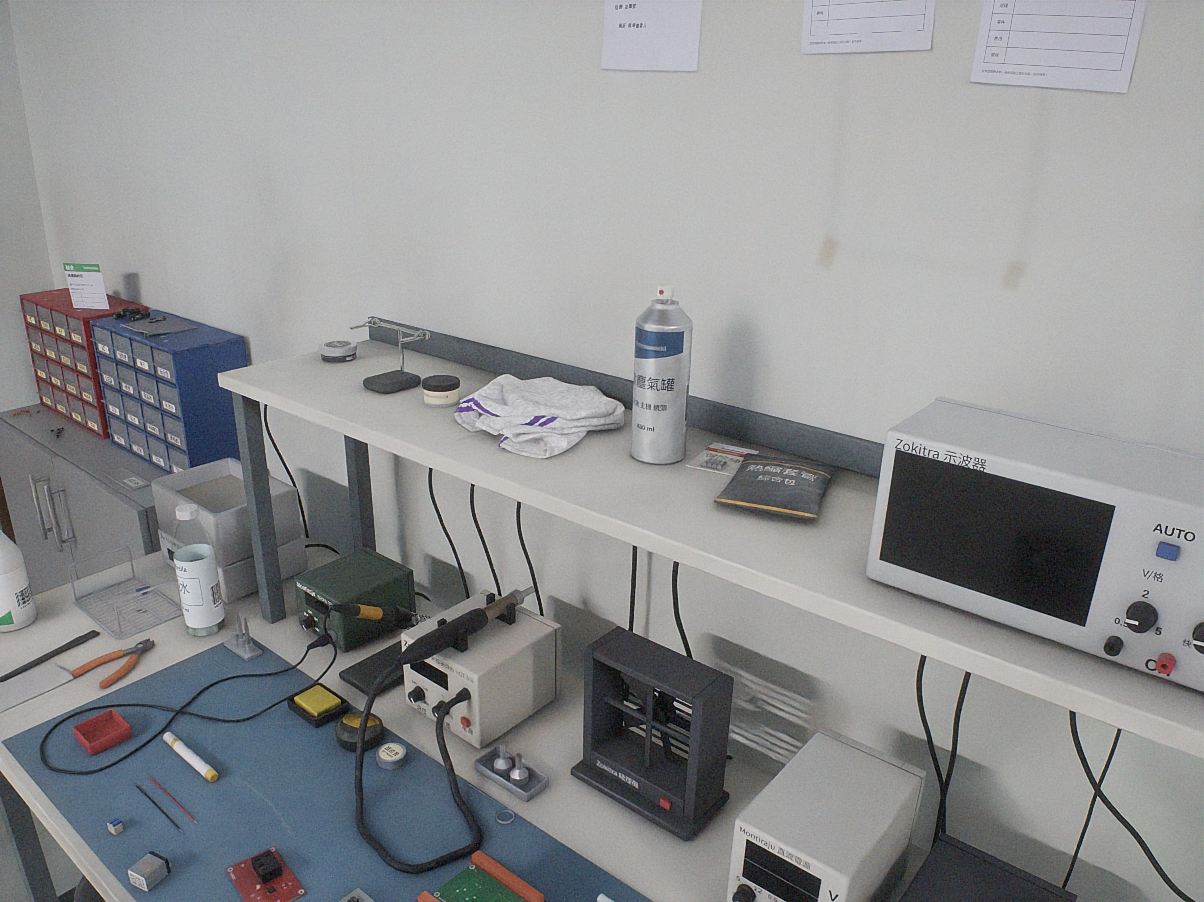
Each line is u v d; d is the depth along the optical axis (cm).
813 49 98.3
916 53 91.9
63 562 220.1
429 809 114.9
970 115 90.3
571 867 106.6
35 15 218.1
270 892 101.0
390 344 158.5
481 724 123.9
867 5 93.5
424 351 152.9
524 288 136.4
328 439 182.4
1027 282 91.3
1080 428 78.9
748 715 131.4
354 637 146.8
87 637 148.1
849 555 88.1
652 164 116.1
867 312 103.3
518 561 154.8
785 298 109.4
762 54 102.5
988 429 78.0
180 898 100.1
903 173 96.3
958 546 75.9
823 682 121.3
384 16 139.5
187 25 175.3
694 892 103.7
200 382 185.1
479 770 121.6
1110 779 99.6
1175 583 65.7
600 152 120.7
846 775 99.5
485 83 130.1
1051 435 76.9
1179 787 94.8
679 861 108.1
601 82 117.5
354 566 154.0
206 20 170.6
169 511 164.6
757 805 95.0
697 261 115.8
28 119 236.6
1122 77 80.6
